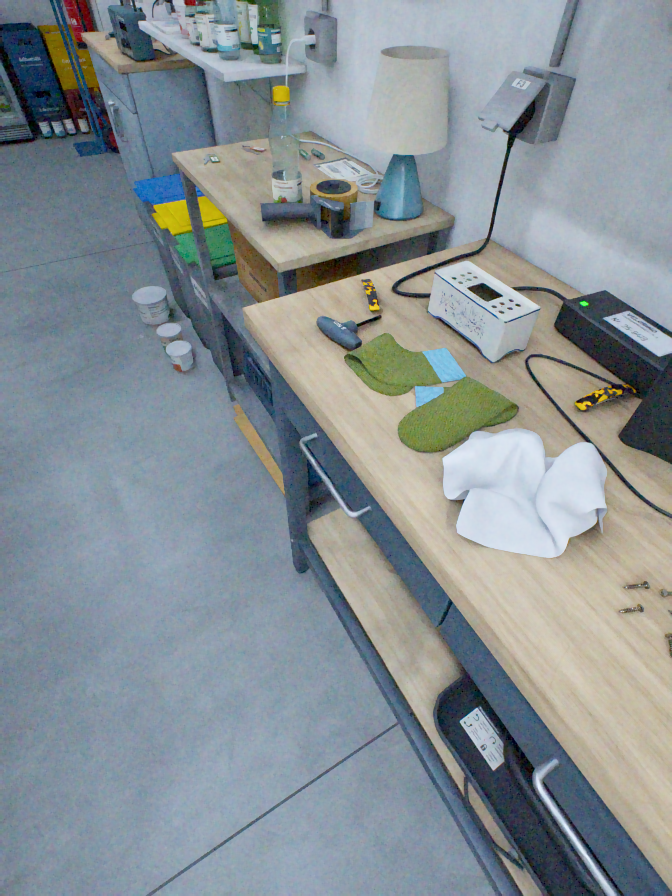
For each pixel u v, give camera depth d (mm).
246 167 1238
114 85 2117
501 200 937
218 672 1268
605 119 723
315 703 1220
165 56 1994
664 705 407
